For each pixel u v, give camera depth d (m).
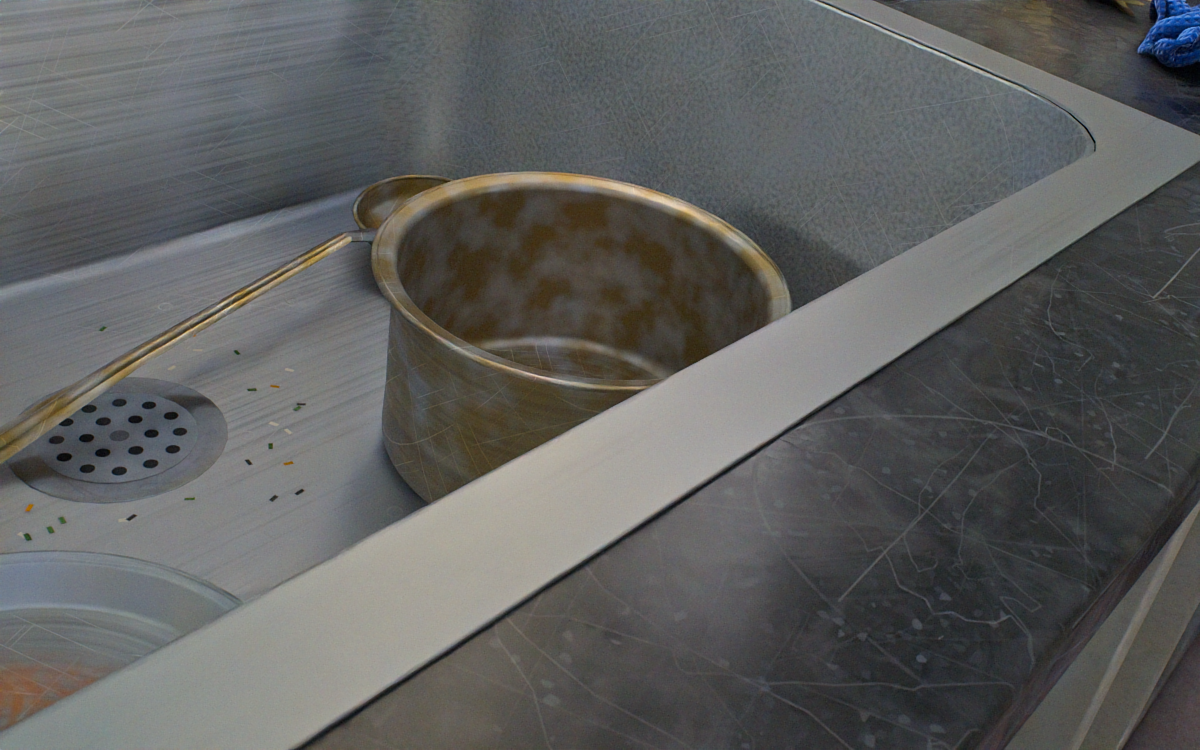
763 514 0.264
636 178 0.688
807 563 0.253
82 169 0.609
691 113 0.655
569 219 0.626
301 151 0.710
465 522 0.241
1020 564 0.267
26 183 0.590
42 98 0.579
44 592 0.451
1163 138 0.523
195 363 0.588
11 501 0.492
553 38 0.699
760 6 0.614
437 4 0.726
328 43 0.695
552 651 0.220
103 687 0.194
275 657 0.205
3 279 0.599
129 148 0.624
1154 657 1.154
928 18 0.610
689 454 0.274
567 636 0.224
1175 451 0.318
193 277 0.648
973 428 0.308
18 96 0.570
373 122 0.742
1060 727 0.768
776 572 0.249
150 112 0.626
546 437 0.494
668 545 0.250
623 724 0.210
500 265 0.626
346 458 0.553
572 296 0.650
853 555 0.258
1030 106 0.544
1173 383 0.348
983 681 0.235
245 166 0.684
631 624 0.229
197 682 0.198
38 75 0.574
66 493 0.500
